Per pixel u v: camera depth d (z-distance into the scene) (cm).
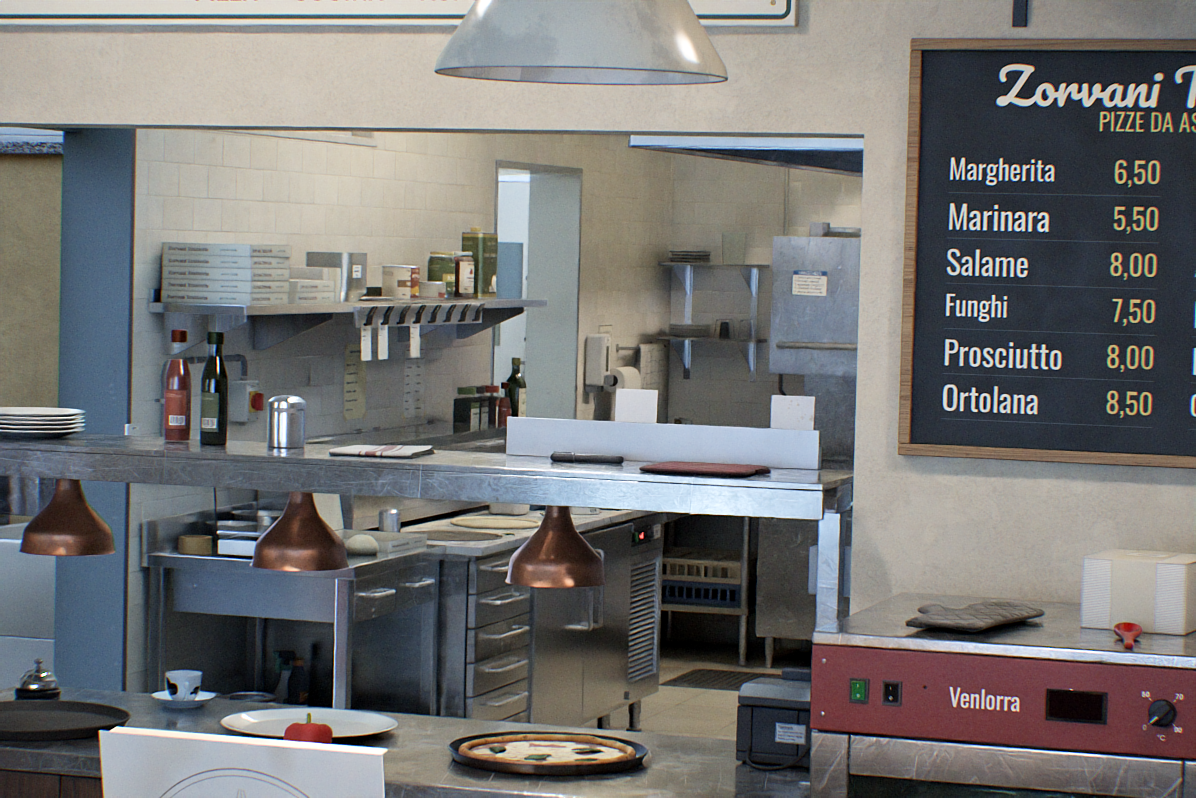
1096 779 441.7
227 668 968.2
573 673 1043.6
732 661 1344.5
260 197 977.4
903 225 511.3
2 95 564.7
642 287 1365.0
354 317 972.0
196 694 592.0
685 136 545.8
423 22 535.2
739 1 516.7
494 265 1121.2
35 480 586.0
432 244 1120.9
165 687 926.9
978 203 505.7
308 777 319.8
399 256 1091.0
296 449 558.7
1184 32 495.2
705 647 1389.8
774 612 1320.2
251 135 969.1
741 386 1397.5
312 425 1023.9
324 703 970.9
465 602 954.1
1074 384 501.8
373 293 1065.9
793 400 542.7
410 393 1105.3
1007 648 445.0
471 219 1157.9
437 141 1121.4
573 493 522.4
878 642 451.1
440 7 534.1
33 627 934.1
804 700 537.8
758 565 1321.6
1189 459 495.3
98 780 534.3
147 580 912.5
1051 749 444.3
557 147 1248.2
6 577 935.3
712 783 521.5
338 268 977.6
